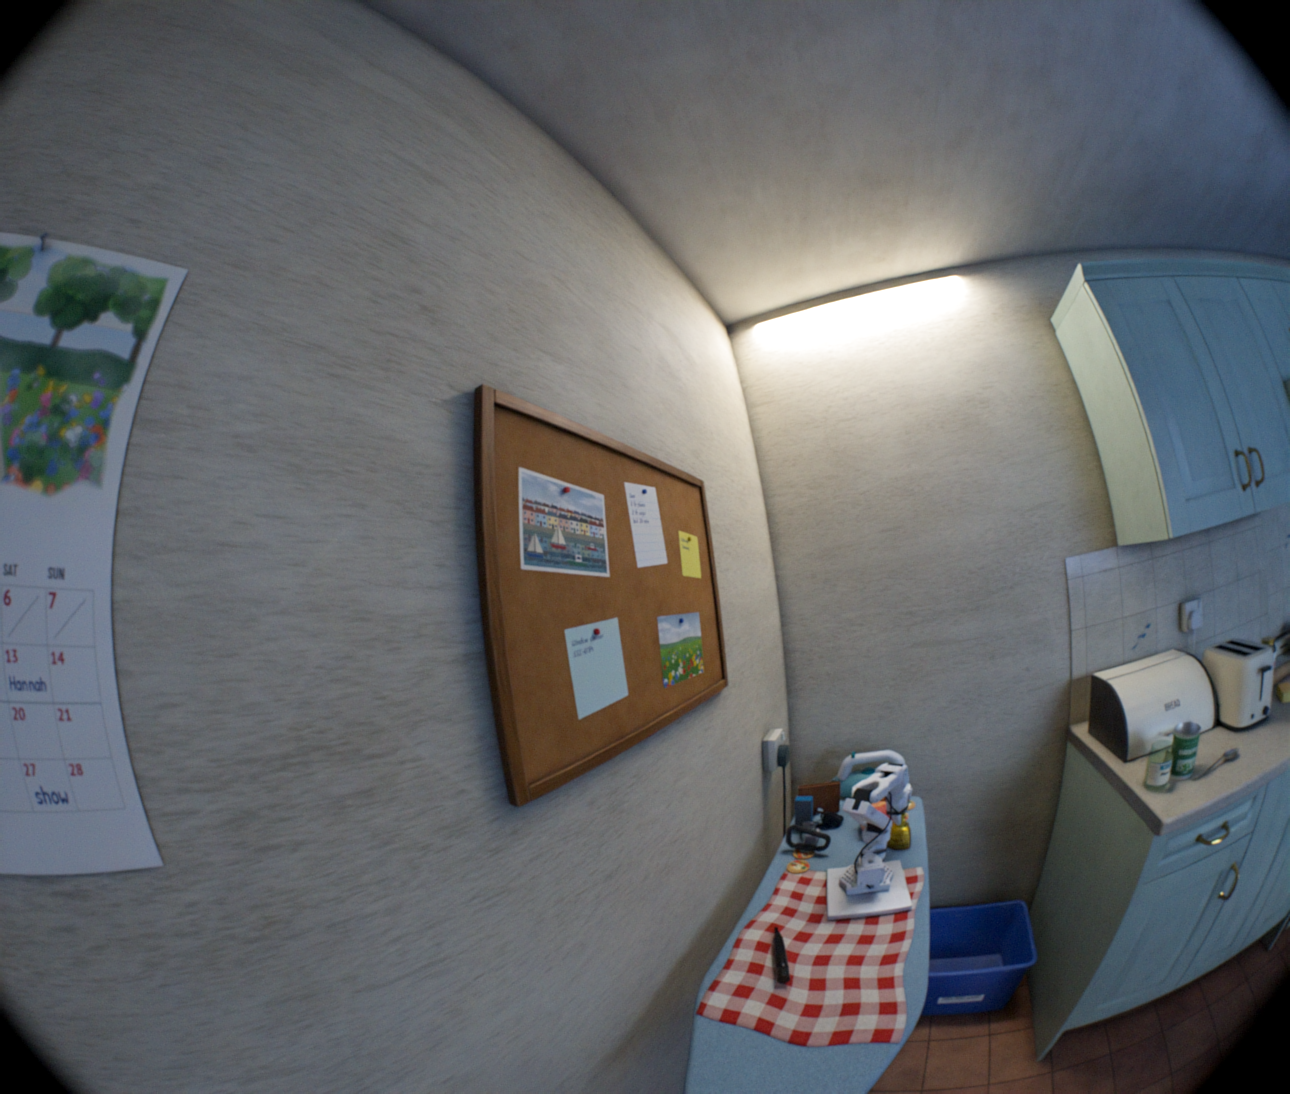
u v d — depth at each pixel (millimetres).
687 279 1148
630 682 535
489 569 371
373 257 297
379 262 303
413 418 336
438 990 205
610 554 546
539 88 479
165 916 72
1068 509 802
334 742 230
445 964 224
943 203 714
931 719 1001
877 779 637
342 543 268
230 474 195
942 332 1019
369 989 160
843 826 824
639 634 572
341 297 271
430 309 358
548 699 409
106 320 96
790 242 985
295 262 228
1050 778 737
